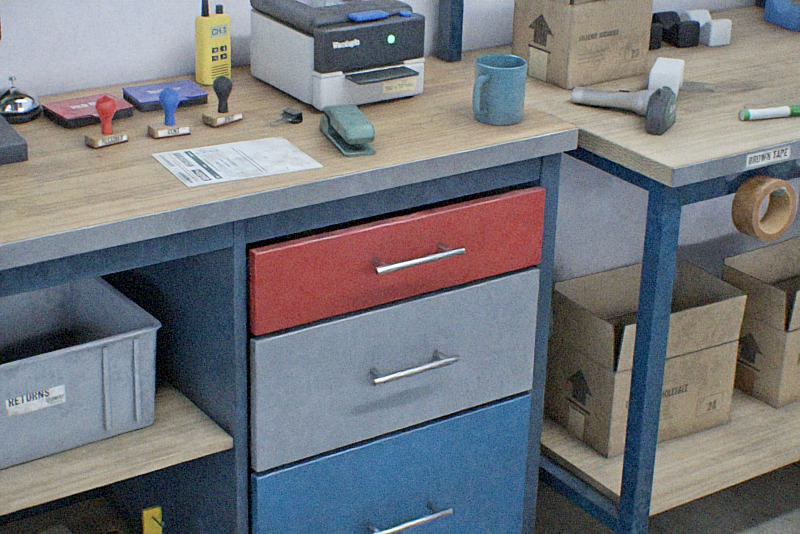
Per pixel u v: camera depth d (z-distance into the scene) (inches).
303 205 92.34
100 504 116.23
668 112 105.52
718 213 146.46
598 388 118.74
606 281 123.94
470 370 104.61
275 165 93.87
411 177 96.08
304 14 102.58
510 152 99.81
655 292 104.86
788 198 106.09
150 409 97.28
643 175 103.80
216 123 99.90
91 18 105.32
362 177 94.03
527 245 103.63
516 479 110.65
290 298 94.36
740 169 103.95
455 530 108.98
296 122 101.21
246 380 95.63
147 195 89.12
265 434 96.82
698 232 145.82
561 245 136.63
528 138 100.27
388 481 103.89
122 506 114.58
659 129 105.73
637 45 117.35
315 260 94.43
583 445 121.24
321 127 99.68
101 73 107.08
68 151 95.30
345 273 96.03
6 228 84.20
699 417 123.06
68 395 93.36
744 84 117.22
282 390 96.39
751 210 104.43
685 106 112.00
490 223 101.18
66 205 87.41
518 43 117.80
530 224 103.14
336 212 95.24
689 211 144.18
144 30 107.77
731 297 122.38
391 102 105.73
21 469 92.85
